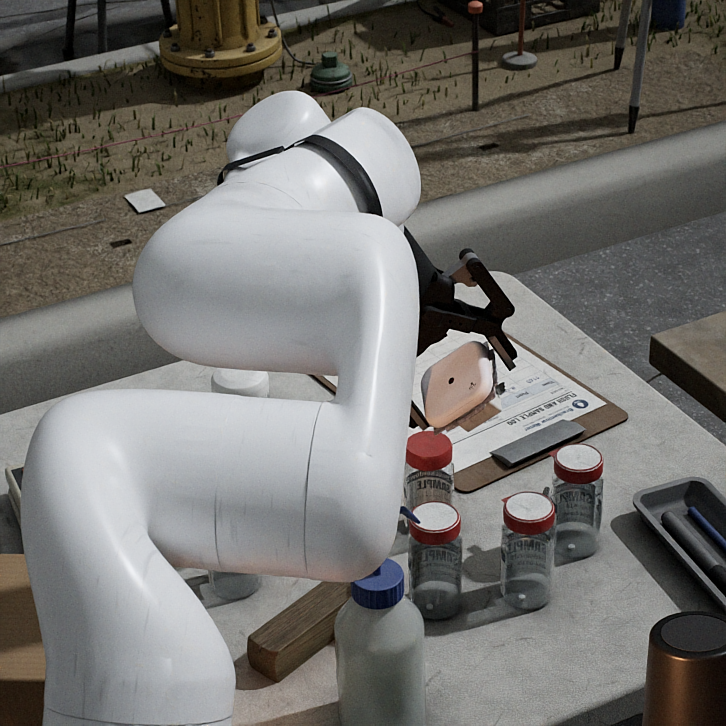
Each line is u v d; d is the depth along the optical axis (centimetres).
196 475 74.7
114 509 72.2
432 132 384.7
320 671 144.9
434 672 144.2
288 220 82.1
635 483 166.2
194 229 82.0
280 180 94.6
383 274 80.0
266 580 155.7
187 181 367.9
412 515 132.7
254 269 80.7
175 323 81.9
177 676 69.9
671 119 386.0
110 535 71.0
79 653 70.1
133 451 75.1
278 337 81.3
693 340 215.0
